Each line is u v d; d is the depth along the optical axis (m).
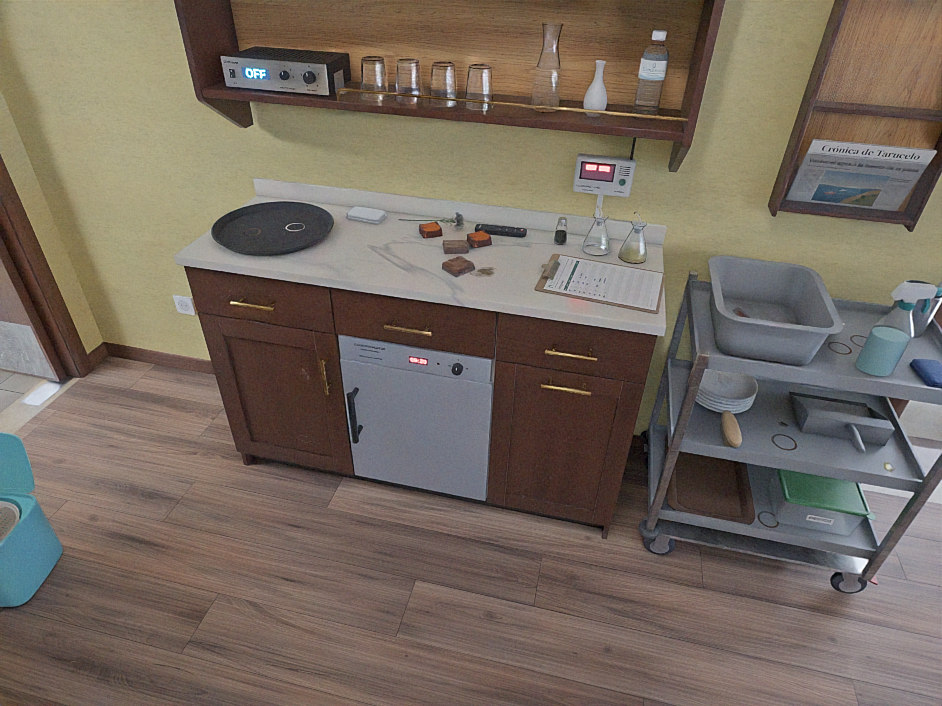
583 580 1.948
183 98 2.008
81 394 2.607
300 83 1.663
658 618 1.850
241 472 2.277
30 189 2.319
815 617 1.866
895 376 1.542
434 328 1.704
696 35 1.558
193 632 1.777
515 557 2.010
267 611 1.836
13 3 1.954
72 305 2.592
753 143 1.692
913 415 2.636
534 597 1.896
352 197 2.040
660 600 1.898
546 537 2.077
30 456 2.314
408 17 1.689
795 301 1.756
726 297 1.817
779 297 1.782
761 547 1.909
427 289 1.635
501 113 1.589
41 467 2.271
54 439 2.389
